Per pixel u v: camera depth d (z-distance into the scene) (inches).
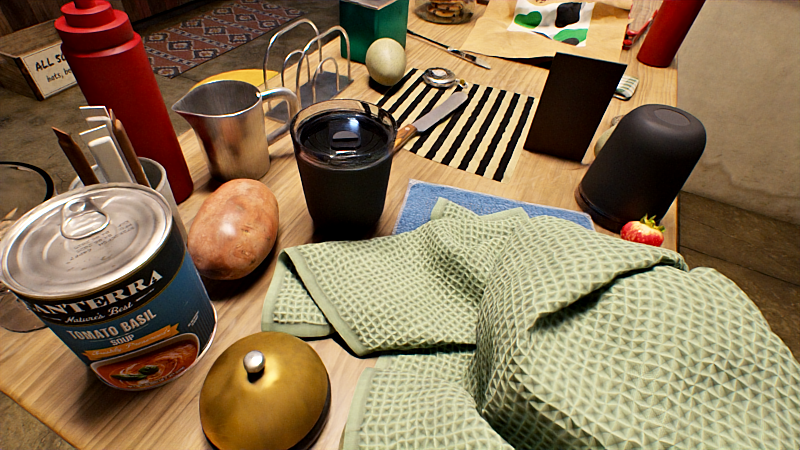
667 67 27.77
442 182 18.07
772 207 71.64
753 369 7.02
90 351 9.65
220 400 9.52
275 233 14.03
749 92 63.21
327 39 117.67
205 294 11.88
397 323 12.07
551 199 17.62
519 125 21.58
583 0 29.82
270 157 18.73
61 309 8.38
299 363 10.22
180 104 15.48
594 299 8.31
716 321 7.41
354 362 12.06
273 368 9.81
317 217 14.60
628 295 7.92
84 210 9.82
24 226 9.41
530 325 7.51
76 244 9.17
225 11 128.43
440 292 13.21
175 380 11.44
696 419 6.72
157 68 100.05
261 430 9.27
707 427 6.66
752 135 66.47
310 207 14.56
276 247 15.00
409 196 17.00
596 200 16.30
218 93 16.95
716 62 62.80
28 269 8.61
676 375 6.97
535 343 7.62
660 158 14.18
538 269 8.72
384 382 9.70
